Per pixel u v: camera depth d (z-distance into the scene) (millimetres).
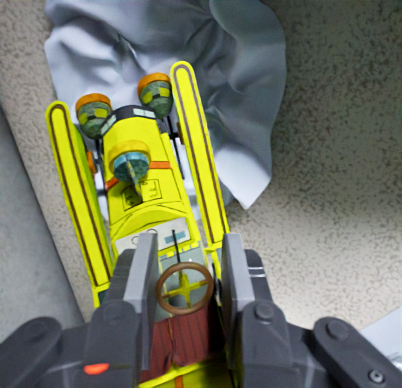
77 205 159
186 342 133
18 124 294
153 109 163
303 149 253
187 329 135
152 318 122
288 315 328
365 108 232
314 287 307
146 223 145
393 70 219
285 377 75
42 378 88
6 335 308
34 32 255
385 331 312
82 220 161
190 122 160
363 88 227
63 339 97
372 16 208
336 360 86
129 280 111
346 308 310
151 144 154
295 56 227
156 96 164
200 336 134
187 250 156
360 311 308
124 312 98
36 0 245
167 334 132
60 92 256
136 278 112
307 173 261
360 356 88
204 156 163
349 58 221
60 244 347
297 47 224
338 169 255
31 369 82
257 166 242
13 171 320
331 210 270
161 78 168
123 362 84
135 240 148
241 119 221
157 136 158
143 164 132
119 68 247
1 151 307
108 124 158
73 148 155
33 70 269
